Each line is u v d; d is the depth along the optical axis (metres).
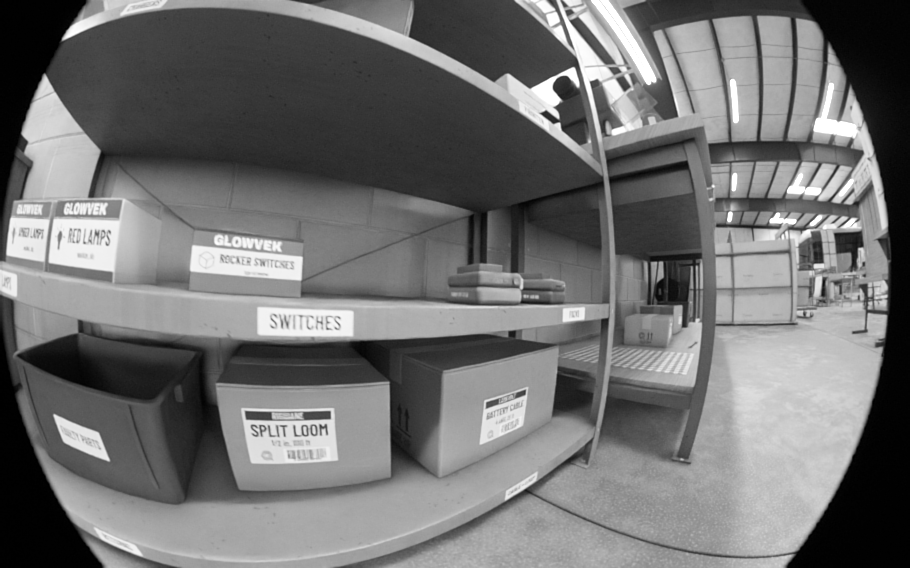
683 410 0.707
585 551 0.262
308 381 0.346
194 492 0.193
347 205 0.746
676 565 0.139
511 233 1.045
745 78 2.972
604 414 0.835
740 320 2.500
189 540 0.107
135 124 0.246
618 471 0.481
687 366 0.663
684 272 3.169
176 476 0.168
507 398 0.493
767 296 2.094
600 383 0.589
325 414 0.336
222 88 0.274
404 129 0.471
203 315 0.162
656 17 2.788
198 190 0.495
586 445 0.583
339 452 0.340
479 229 1.004
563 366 0.857
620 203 0.727
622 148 0.643
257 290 0.268
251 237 0.264
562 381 0.813
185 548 0.091
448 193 0.814
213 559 0.104
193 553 0.092
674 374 0.616
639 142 0.589
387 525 0.264
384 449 0.378
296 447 0.307
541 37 0.572
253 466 0.268
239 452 0.261
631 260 2.161
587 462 0.550
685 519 0.234
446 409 0.401
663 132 0.519
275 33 0.207
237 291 0.252
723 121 5.336
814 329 0.989
